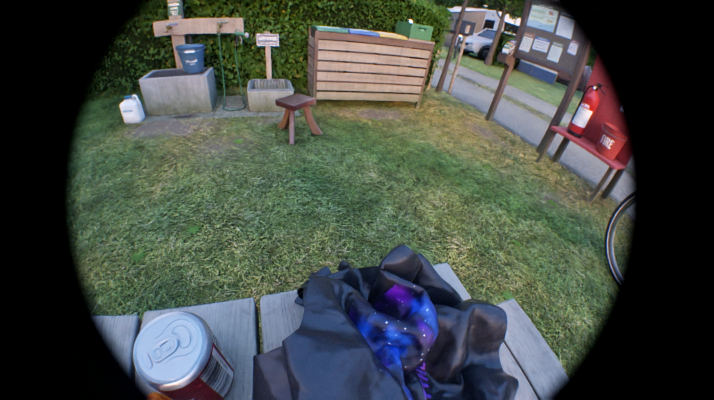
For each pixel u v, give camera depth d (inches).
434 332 8.63
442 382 9.63
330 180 71.75
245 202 60.45
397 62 115.62
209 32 97.21
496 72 316.38
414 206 65.61
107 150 72.34
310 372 6.16
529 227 63.65
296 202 62.33
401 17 126.56
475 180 80.15
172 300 38.90
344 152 86.06
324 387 6.01
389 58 113.43
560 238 62.05
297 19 114.33
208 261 46.07
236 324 10.89
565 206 73.72
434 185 75.56
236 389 8.81
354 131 100.13
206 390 7.08
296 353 6.45
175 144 79.05
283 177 70.11
